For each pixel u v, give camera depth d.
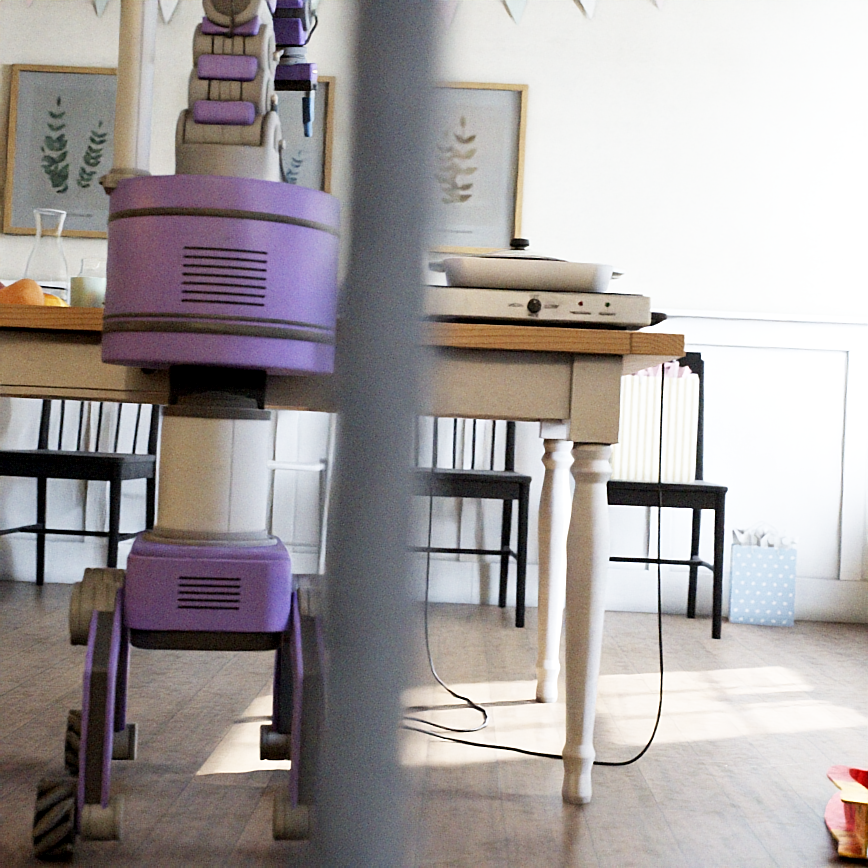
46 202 4.666
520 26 4.636
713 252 4.608
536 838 1.973
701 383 4.490
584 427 2.157
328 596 0.274
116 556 4.093
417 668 0.275
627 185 4.619
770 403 4.593
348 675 0.274
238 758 2.357
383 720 0.274
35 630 3.622
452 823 2.028
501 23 4.638
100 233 4.645
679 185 4.614
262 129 2.034
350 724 0.274
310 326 1.943
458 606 4.514
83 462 4.094
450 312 2.170
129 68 1.965
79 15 4.681
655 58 4.622
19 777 2.171
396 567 0.275
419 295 0.275
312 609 0.275
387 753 0.274
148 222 1.893
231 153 1.995
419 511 0.275
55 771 2.217
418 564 0.275
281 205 1.902
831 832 2.065
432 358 0.275
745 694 3.177
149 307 1.888
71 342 2.196
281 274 1.904
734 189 4.609
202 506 1.957
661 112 4.619
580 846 1.944
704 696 3.128
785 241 4.602
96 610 1.878
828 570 4.581
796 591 4.570
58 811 1.747
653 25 4.623
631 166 4.620
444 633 3.905
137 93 1.966
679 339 2.118
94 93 4.666
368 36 0.276
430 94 0.276
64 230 4.649
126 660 2.206
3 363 2.199
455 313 2.170
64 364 2.196
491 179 4.623
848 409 4.574
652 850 1.941
